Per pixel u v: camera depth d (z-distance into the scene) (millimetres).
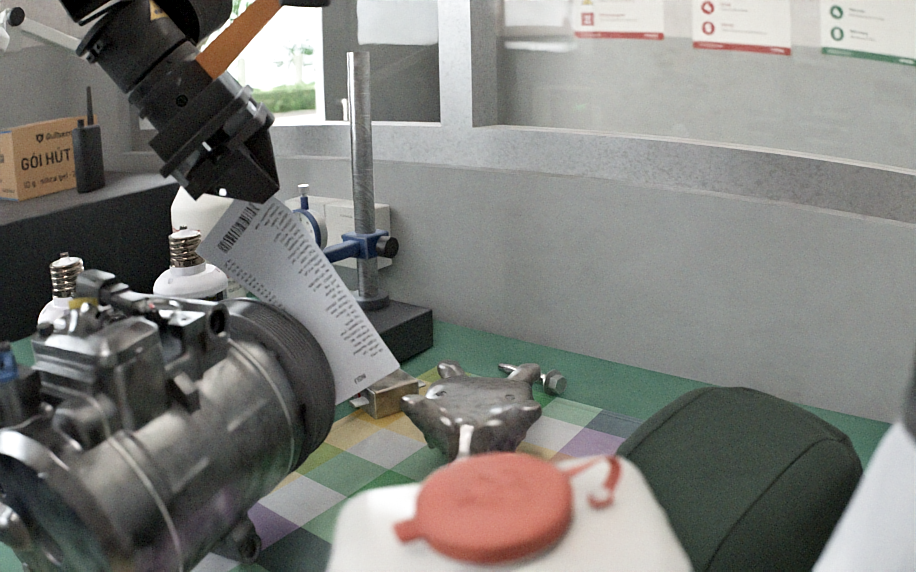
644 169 745
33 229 886
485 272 880
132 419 332
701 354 729
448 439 518
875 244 578
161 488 325
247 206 469
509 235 843
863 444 556
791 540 332
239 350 432
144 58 386
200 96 392
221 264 485
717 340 713
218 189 437
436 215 902
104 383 320
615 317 784
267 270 492
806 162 629
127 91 408
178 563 329
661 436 418
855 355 617
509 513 211
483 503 218
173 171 399
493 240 859
